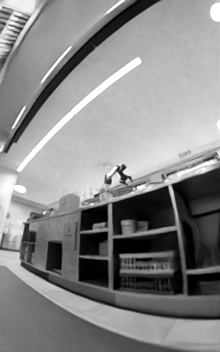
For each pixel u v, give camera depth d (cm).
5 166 395.2
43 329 43.0
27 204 656.6
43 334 39.1
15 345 26.8
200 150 316.4
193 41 122.5
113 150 341.3
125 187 459.7
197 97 201.0
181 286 73.4
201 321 41.5
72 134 292.5
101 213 151.9
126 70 170.5
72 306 76.8
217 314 41.2
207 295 48.3
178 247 119.0
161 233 86.3
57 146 325.1
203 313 46.1
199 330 35.0
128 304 75.8
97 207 131.8
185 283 57.8
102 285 96.9
